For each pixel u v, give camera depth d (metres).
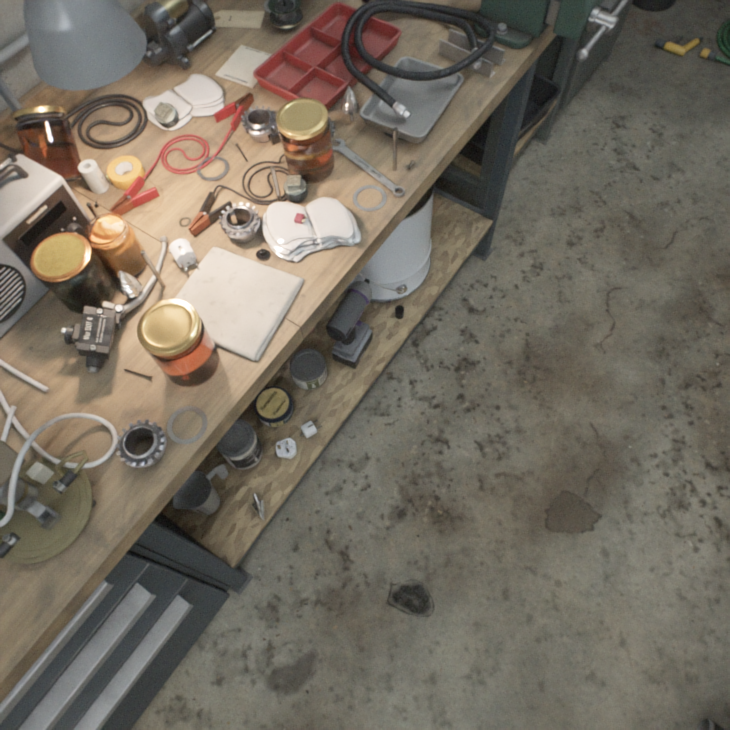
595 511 1.669
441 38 1.215
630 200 2.150
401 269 1.643
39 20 0.651
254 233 1.004
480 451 1.759
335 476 1.743
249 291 0.954
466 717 1.463
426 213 1.518
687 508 1.663
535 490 1.702
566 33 1.138
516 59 1.178
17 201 0.865
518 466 1.735
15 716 0.867
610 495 1.687
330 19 1.242
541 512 1.674
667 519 1.652
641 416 1.787
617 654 1.510
